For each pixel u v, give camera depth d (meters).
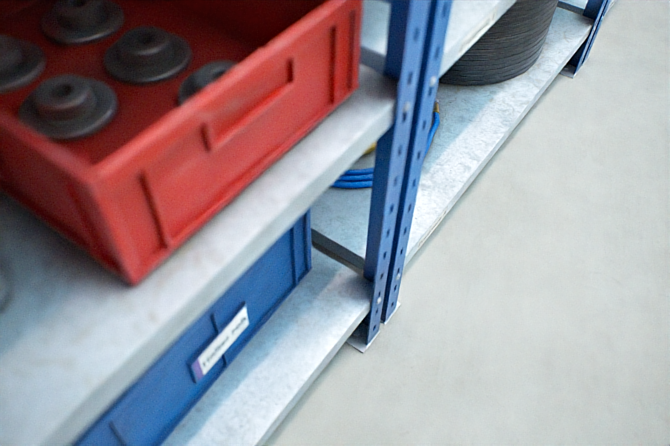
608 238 1.165
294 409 0.933
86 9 0.637
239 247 0.484
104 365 0.415
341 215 1.007
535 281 1.097
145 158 0.392
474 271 1.108
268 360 0.833
